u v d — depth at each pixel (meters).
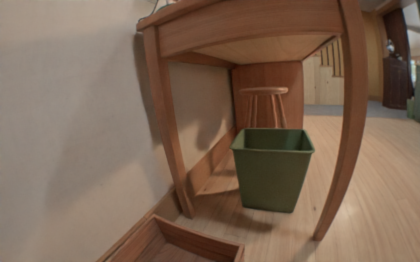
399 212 0.266
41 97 0.170
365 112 0.222
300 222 0.468
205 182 0.816
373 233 0.277
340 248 0.302
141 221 0.404
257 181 0.518
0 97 0.074
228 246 0.315
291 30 0.247
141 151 0.444
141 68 0.428
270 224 0.494
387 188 0.421
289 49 0.553
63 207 0.203
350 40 0.192
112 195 0.337
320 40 0.372
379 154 0.697
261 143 0.669
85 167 0.274
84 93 0.270
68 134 0.237
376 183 0.491
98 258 0.246
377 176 0.530
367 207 0.398
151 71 0.396
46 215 0.155
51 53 0.172
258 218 0.534
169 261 0.373
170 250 0.415
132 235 0.334
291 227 0.458
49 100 0.189
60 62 0.199
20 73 0.111
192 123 0.723
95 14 0.246
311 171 0.755
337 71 2.857
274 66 1.022
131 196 0.397
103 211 0.303
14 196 0.092
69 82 0.230
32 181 0.143
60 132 0.219
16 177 0.107
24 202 0.112
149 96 0.470
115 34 0.321
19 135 0.124
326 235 0.375
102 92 0.315
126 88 0.384
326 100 2.458
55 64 0.188
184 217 0.581
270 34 0.273
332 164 0.766
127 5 0.328
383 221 0.290
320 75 2.366
